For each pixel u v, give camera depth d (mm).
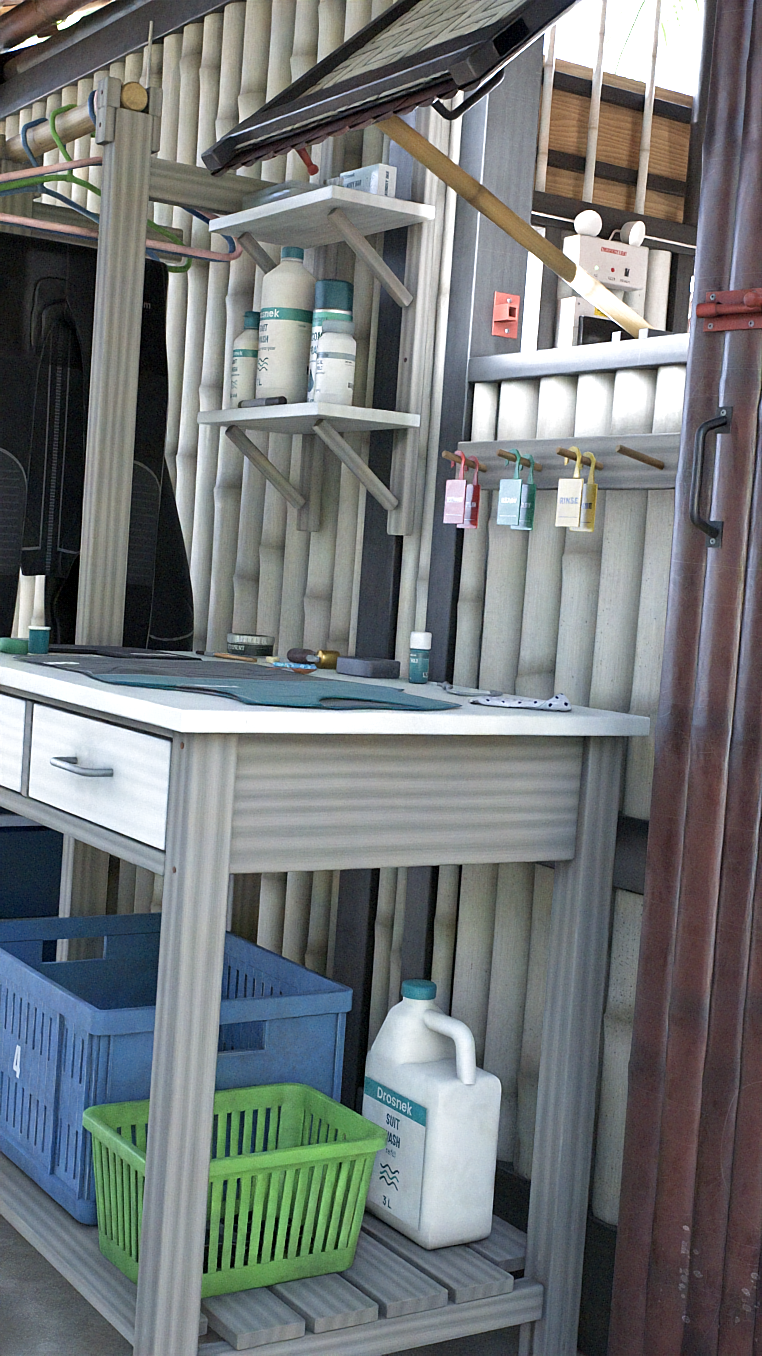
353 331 2406
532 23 1697
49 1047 2140
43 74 3748
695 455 1634
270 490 2869
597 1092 2158
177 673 2049
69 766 1860
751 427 1642
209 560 3079
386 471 2557
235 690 1853
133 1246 1874
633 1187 1734
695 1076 1683
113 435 2575
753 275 1639
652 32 5101
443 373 2454
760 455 1635
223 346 3056
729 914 1655
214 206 2639
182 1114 1716
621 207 5168
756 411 1641
